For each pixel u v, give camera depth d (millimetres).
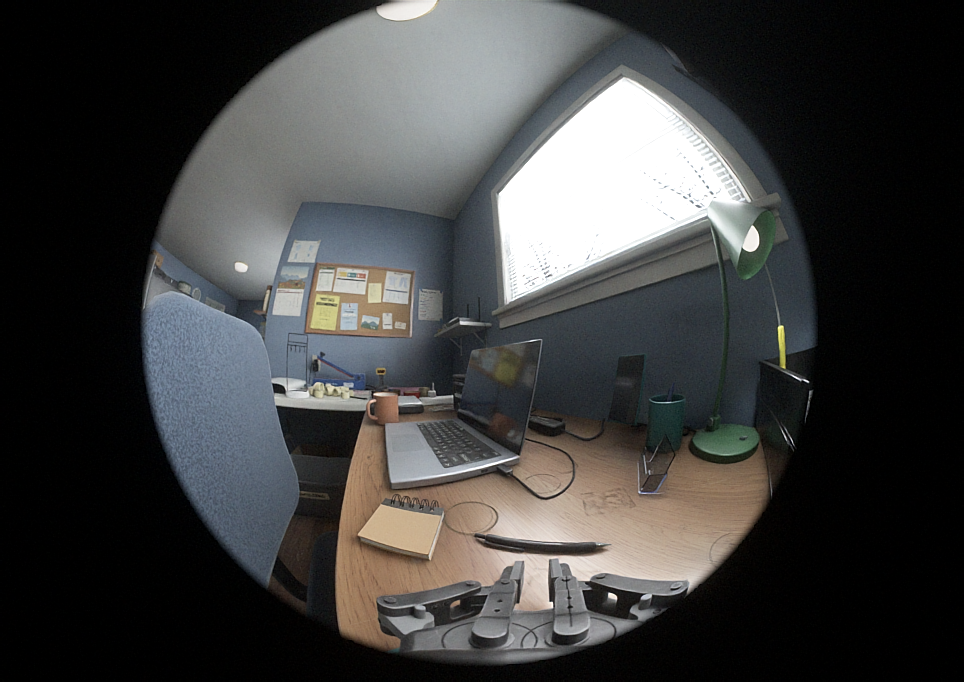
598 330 581
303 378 1169
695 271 299
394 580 69
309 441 1084
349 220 1497
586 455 313
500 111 808
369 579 61
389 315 1565
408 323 1630
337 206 1446
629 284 471
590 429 447
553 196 779
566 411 666
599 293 566
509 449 352
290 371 1123
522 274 984
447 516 179
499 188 1161
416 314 1683
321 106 477
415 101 684
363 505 173
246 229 1199
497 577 84
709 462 129
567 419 568
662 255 365
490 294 1226
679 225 327
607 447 324
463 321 1113
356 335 1415
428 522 150
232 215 875
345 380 1203
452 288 1873
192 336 71
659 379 386
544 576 78
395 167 1223
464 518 177
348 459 977
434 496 222
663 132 258
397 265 1666
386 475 264
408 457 315
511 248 1079
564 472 268
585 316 630
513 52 362
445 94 665
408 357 1596
